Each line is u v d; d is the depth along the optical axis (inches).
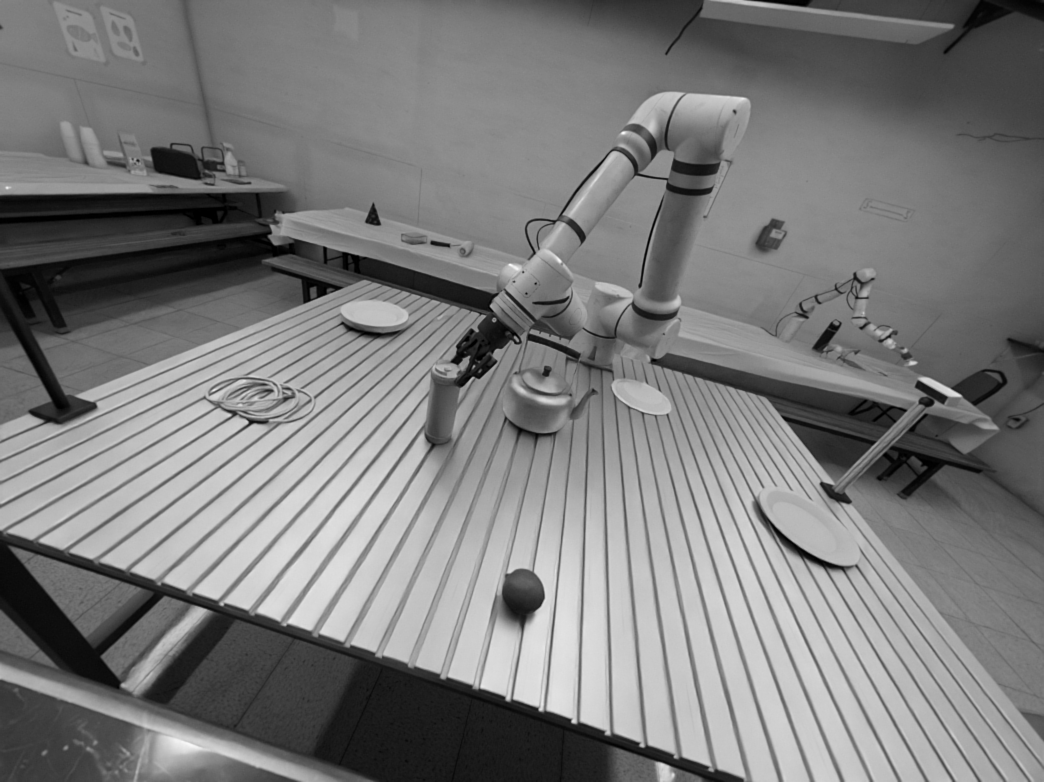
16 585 27.55
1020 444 128.34
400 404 38.24
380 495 27.70
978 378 120.99
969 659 27.73
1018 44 93.41
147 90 118.18
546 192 128.49
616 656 22.02
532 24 107.90
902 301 124.98
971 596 79.96
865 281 94.61
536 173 126.22
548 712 19.07
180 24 121.64
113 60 108.70
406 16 112.33
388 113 125.68
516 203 131.97
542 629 22.33
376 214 119.01
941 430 108.74
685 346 96.36
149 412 29.30
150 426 28.41
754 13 79.74
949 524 101.53
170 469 25.57
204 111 135.81
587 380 51.87
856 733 21.62
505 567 25.64
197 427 29.14
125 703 14.75
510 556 25.96
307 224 104.21
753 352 96.08
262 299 119.00
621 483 35.86
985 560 91.75
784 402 103.77
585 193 35.60
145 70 116.32
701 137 33.10
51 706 14.18
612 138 117.56
